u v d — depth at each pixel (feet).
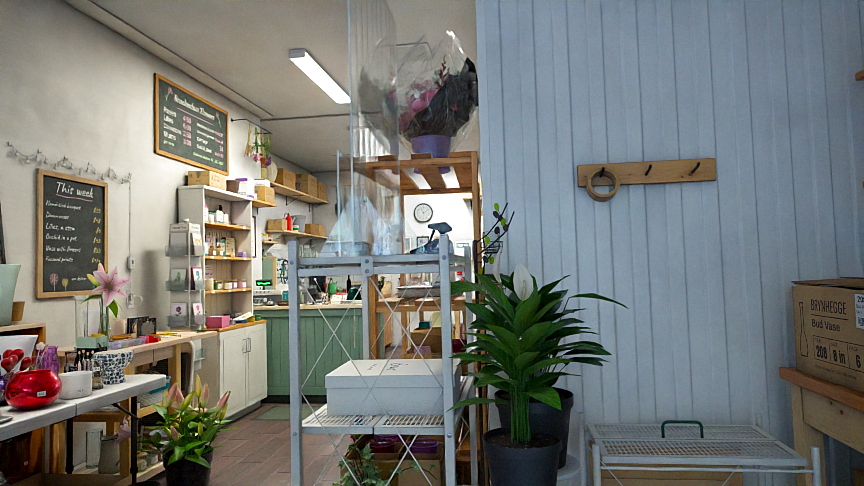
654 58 6.054
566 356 6.011
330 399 4.783
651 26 6.075
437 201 30.755
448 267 4.283
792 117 5.838
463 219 30.515
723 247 5.868
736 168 5.883
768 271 5.798
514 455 3.782
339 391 4.778
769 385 5.744
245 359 16.219
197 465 9.562
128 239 13.243
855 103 5.744
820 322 4.828
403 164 6.825
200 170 16.420
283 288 18.817
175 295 13.961
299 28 13.253
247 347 16.364
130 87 13.507
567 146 6.115
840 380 4.599
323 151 26.580
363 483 4.607
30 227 10.566
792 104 5.844
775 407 5.727
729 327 5.822
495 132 6.228
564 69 6.159
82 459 11.614
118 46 13.141
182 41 13.790
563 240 6.072
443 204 30.702
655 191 5.987
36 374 6.922
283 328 17.811
